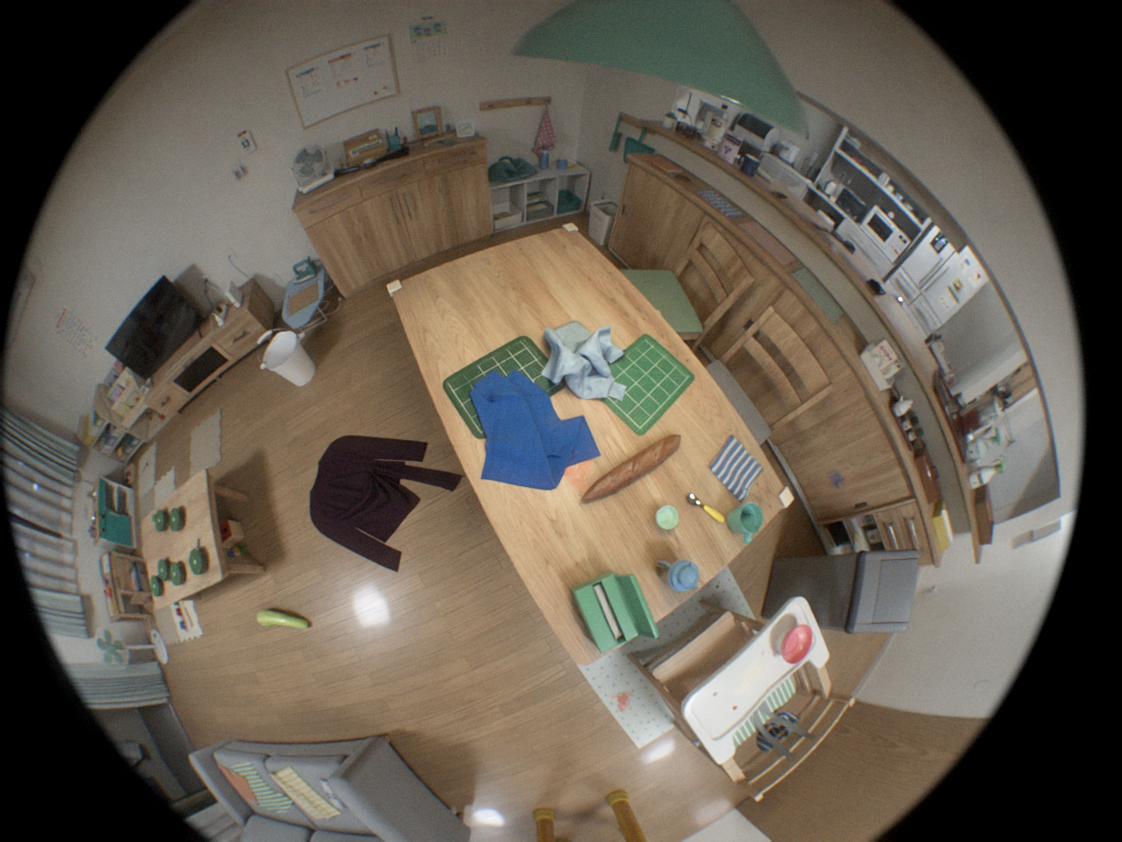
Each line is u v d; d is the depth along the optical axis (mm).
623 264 2068
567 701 1026
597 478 767
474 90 1251
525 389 851
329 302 1871
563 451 784
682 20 82
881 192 1218
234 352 1483
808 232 812
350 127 1094
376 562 1244
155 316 862
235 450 1386
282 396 1557
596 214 1987
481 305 974
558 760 866
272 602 1068
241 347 1503
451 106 1301
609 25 101
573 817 655
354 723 852
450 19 694
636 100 1256
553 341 817
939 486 561
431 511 1368
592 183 2144
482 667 1085
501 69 1162
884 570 600
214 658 781
